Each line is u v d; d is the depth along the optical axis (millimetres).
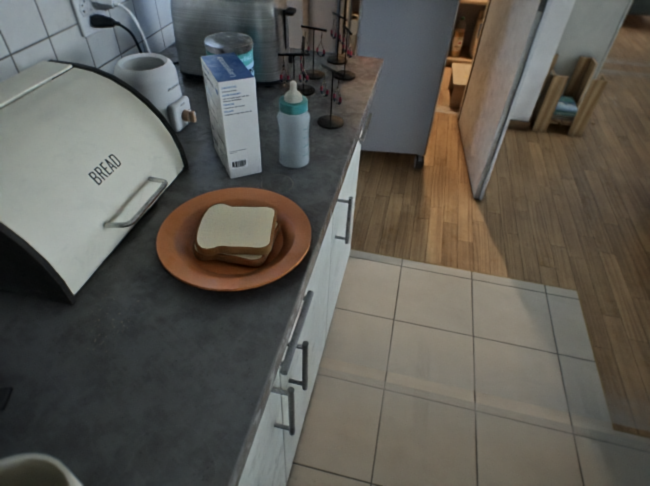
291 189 789
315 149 892
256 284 590
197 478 433
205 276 604
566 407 1473
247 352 538
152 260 648
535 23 1731
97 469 437
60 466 316
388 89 2222
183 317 574
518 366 1581
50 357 526
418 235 2085
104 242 630
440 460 1333
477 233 2110
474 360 1592
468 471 1313
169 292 604
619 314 1773
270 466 866
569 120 2825
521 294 1833
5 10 778
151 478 432
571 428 1421
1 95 638
